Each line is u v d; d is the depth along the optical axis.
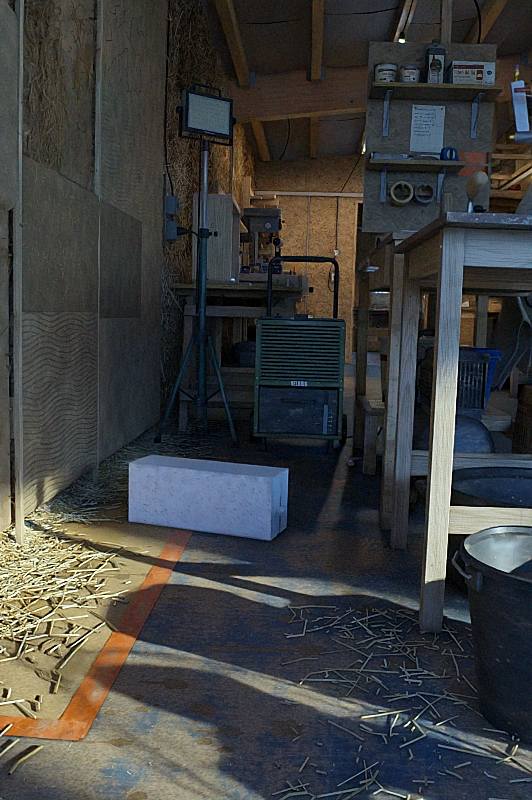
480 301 3.416
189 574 1.760
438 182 3.424
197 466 2.135
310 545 2.011
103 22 2.459
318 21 4.999
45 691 1.191
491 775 1.001
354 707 1.176
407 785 0.977
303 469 3.001
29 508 1.958
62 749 1.035
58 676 1.244
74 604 1.538
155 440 3.454
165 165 3.610
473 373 2.296
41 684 1.214
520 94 2.147
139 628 1.446
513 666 1.068
